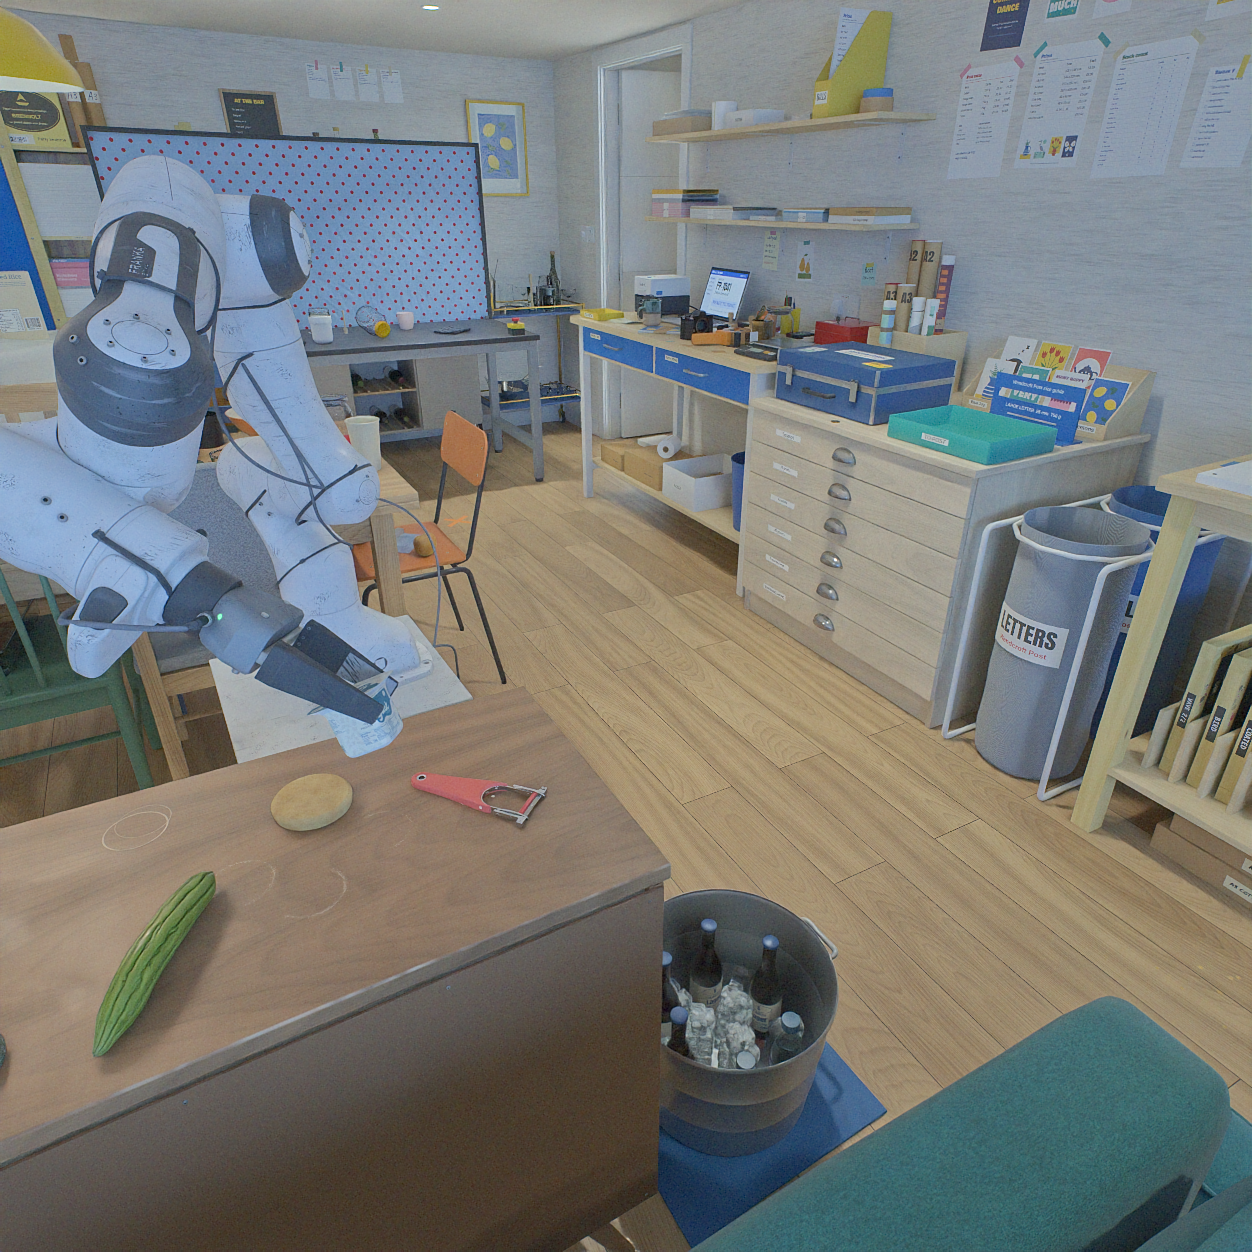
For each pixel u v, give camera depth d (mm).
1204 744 1895
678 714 2561
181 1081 703
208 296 788
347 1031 764
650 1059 1020
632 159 4771
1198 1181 754
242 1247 809
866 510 2490
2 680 1792
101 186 3818
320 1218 846
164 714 1943
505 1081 902
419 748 1086
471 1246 991
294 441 1114
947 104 2770
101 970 782
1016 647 2151
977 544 2247
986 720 2309
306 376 1117
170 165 833
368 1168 851
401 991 795
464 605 3246
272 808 958
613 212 4888
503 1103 915
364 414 5246
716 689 2690
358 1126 820
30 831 951
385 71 4620
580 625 3093
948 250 2879
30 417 3228
